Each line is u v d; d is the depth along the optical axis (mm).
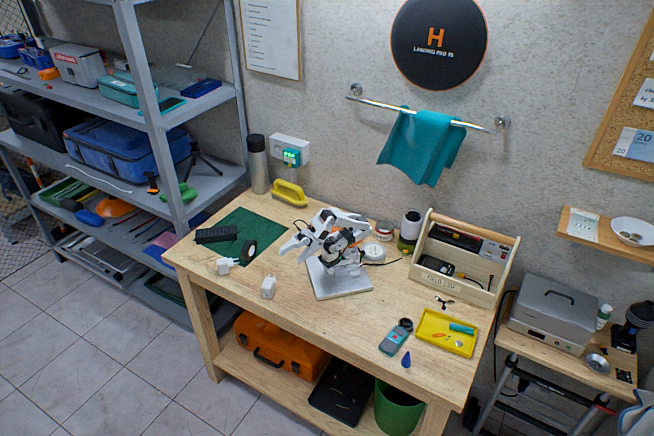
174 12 1495
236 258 1294
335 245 1175
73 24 1829
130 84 1324
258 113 1550
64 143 1762
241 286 1255
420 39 1063
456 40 1020
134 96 1288
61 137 1743
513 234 1278
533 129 1083
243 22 1327
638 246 992
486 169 1209
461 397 988
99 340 1986
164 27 1559
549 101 1029
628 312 1142
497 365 1621
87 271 2340
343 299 1220
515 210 1232
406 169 1249
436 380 1021
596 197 1094
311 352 1593
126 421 1687
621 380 1112
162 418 1698
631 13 862
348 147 1421
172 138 1631
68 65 1410
